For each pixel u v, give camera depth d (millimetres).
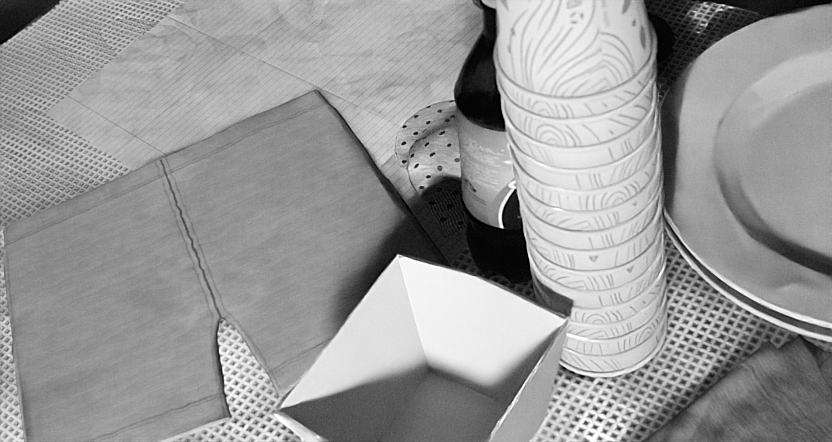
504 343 681
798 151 772
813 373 672
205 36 1034
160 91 994
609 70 533
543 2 510
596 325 668
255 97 960
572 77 533
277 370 760
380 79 942
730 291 694
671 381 697
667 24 873
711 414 661
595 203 594
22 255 885
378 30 987
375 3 1014
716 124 783
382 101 924
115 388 778
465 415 708
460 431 701
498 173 678
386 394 707
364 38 983
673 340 717
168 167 917
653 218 626
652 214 626
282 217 853
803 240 721
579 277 642
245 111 951
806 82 809
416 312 710
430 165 827
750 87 803
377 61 959
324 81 955
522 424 647
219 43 1022
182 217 876
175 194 895
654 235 639
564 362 713
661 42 862
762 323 711
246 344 783
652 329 693
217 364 774
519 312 657
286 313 791
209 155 917
